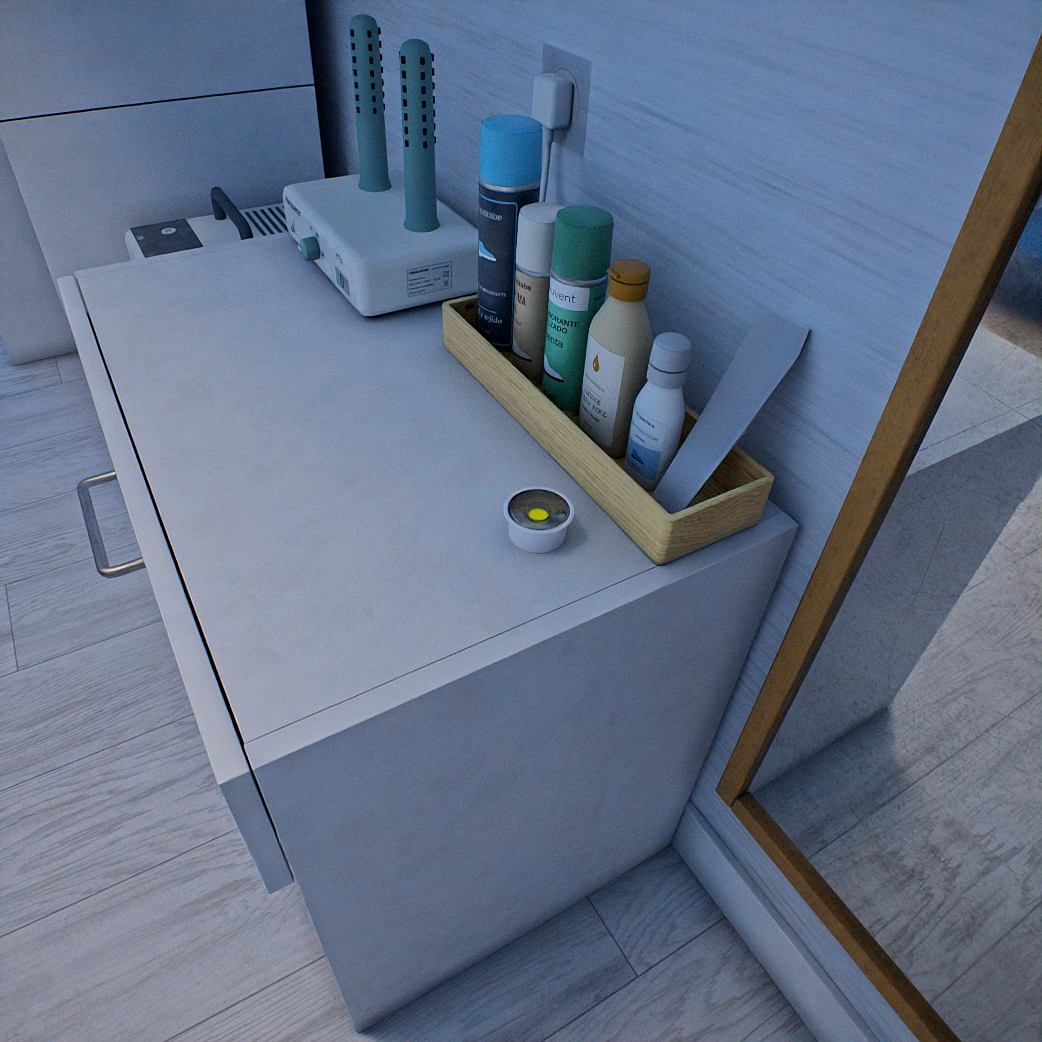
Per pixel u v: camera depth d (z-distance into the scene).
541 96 0.670
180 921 0.862
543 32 0.676
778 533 0.572
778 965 0.822
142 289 0.806
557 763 0.619
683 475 0.560
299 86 1.086
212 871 0.905
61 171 0.995
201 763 1.006
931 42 0.396
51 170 0.989
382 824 0.530
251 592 0.507
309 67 1.074
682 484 0.559
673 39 0.550
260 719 0.438
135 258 0.991
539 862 0.744
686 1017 0.815
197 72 1.007
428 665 0.471
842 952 0.732
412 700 0.453
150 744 1.022
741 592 0.600
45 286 1.608
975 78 0.384
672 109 0.574
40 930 0.845
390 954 0.693
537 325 0.649
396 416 0.658
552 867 0.774
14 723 1.034
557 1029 0.802
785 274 0.534
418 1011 0.808
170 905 0.874
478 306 0.707
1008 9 0.360
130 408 0.650
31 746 1.010
